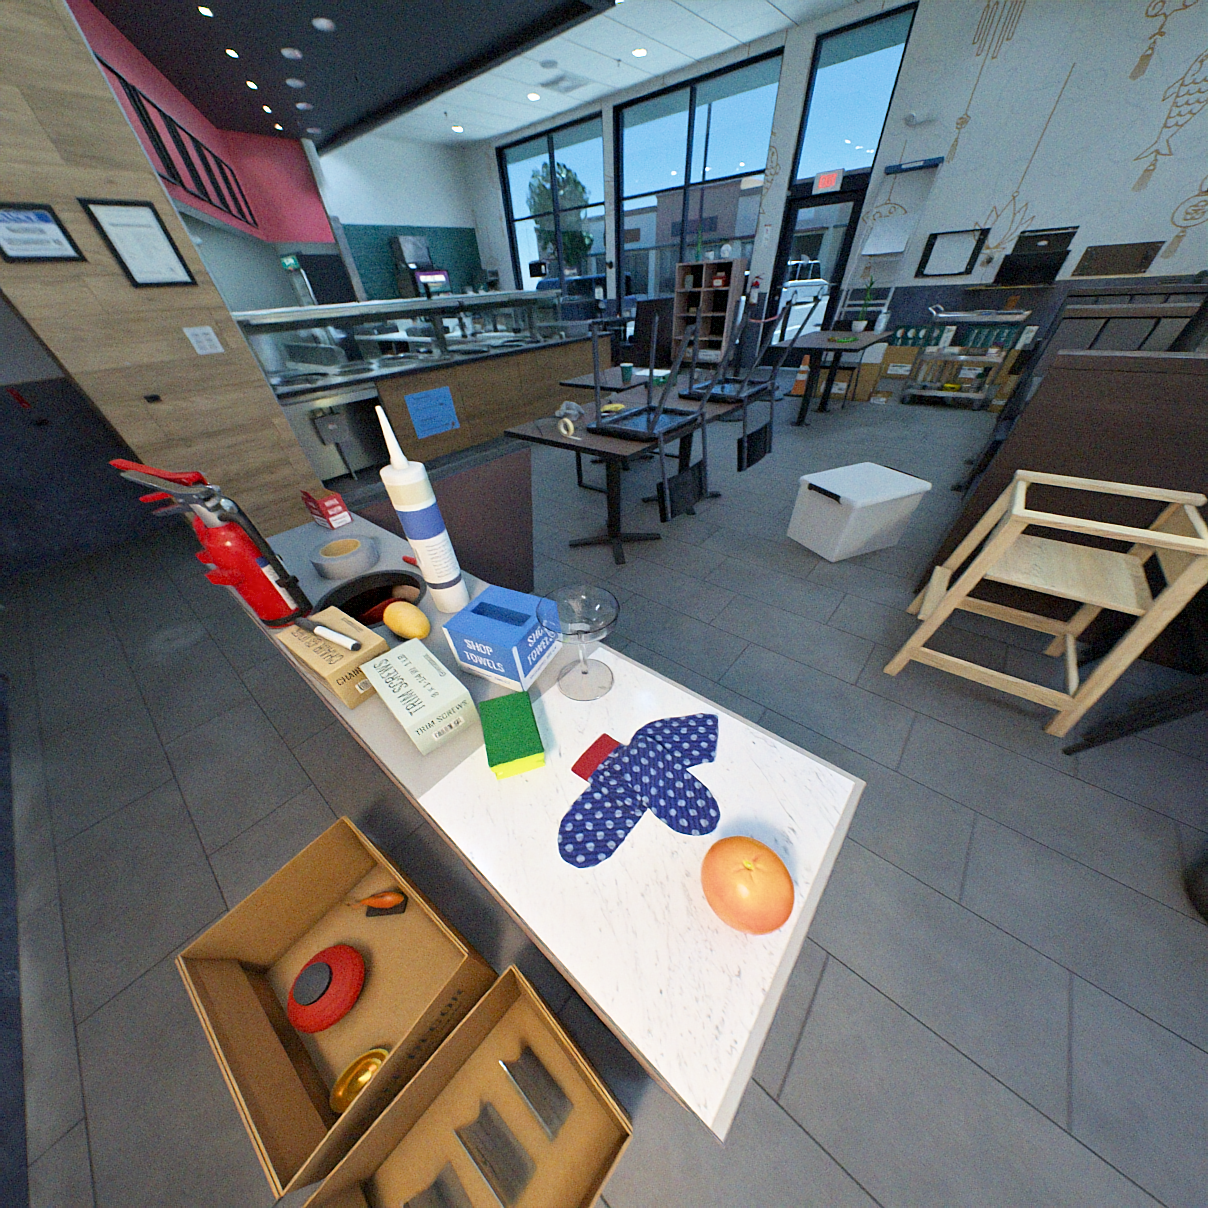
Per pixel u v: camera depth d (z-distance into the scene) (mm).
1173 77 3547
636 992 347
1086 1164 731
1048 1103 785
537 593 2179
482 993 930
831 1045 859
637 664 644
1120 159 3893
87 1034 936
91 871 1212
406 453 3514
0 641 2115
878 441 3720
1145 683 1519
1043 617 1593
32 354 2384
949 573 1644
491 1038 892
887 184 4870
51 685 1839
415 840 1229
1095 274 4306
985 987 914
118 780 1444
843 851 1141
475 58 4161
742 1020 331
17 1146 803
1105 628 1623
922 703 1506
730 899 344
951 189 4599
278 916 966
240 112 4955
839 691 1569
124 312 2007
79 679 1859
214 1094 854
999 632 1765
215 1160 788
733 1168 748
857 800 462
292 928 1014
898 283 5256
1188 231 3876
